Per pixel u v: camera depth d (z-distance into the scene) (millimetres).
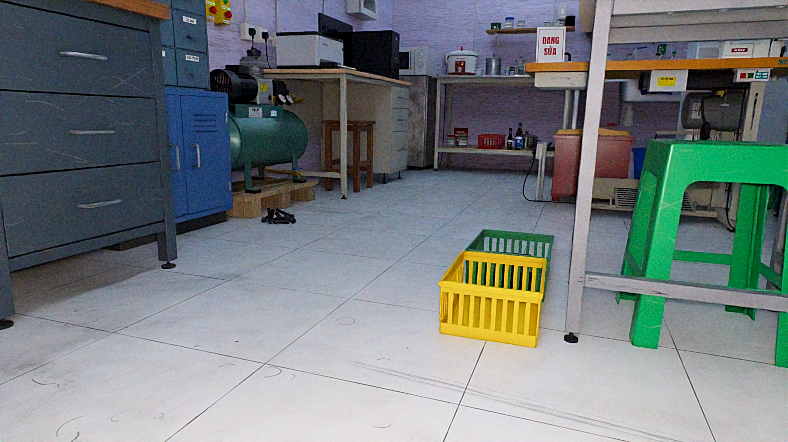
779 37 1259
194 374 977
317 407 874
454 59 4554
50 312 1263
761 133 3820
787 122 3756
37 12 1174
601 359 1071
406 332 1181
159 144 1536
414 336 1160
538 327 1182
